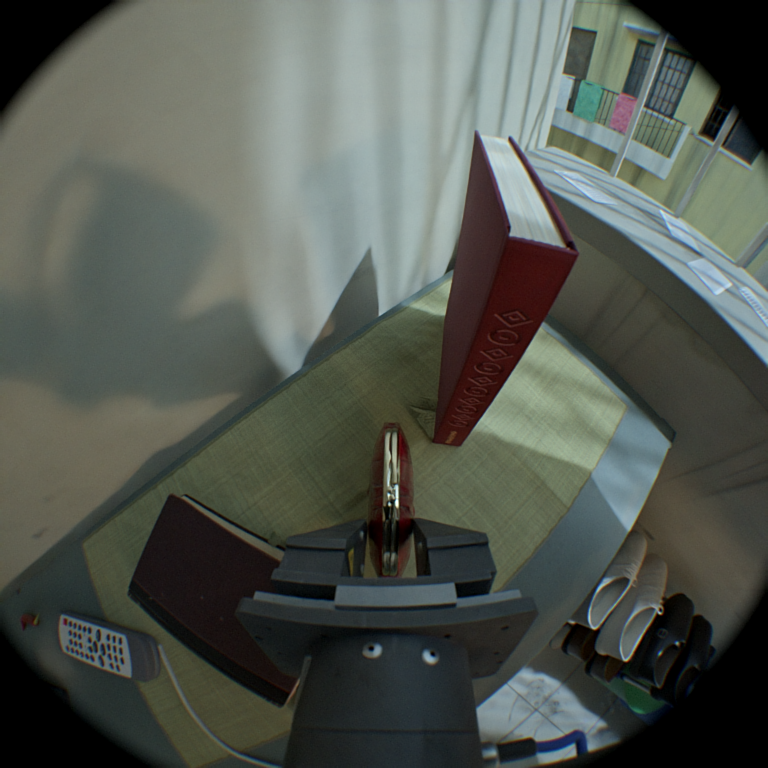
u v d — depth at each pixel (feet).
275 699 0.466
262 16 0.291
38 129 0.199
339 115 0.575
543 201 0.354
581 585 0.634
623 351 1.130
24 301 0.351
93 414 0.649
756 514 0.616
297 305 0.984
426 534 0.378
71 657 0.472
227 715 0.467
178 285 0.639
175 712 0.442
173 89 0.319
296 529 0.804
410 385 1.035
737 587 0.726
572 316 1.309
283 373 1.185
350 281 1.075
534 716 1.705
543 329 1.125
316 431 0.970
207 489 0.875
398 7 0.382
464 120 0.797
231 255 0.691
